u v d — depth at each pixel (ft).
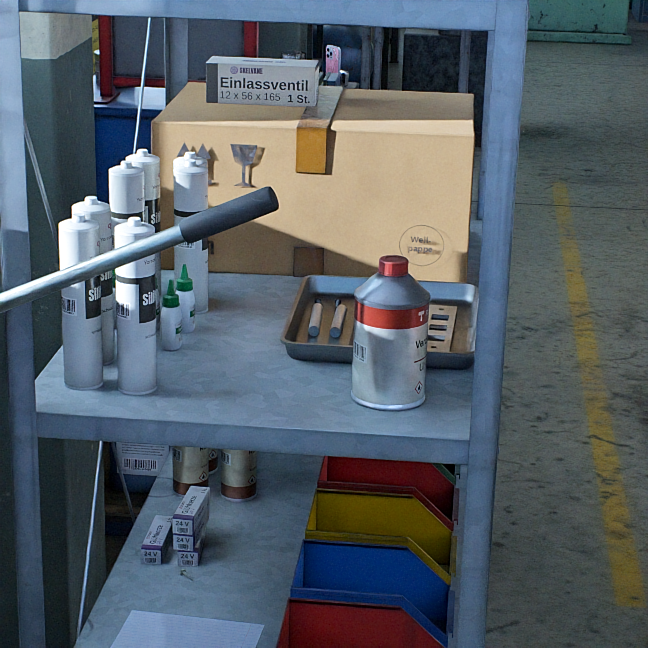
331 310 7.383
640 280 19.978
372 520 8.209
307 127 7.622
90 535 7.778
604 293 19.420
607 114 30.277
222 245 7.875
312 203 7.756
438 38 26.687
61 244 6.173
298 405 6.255
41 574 6.362
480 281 5.746
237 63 8.093
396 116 7.956
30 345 6.024
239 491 8.913
